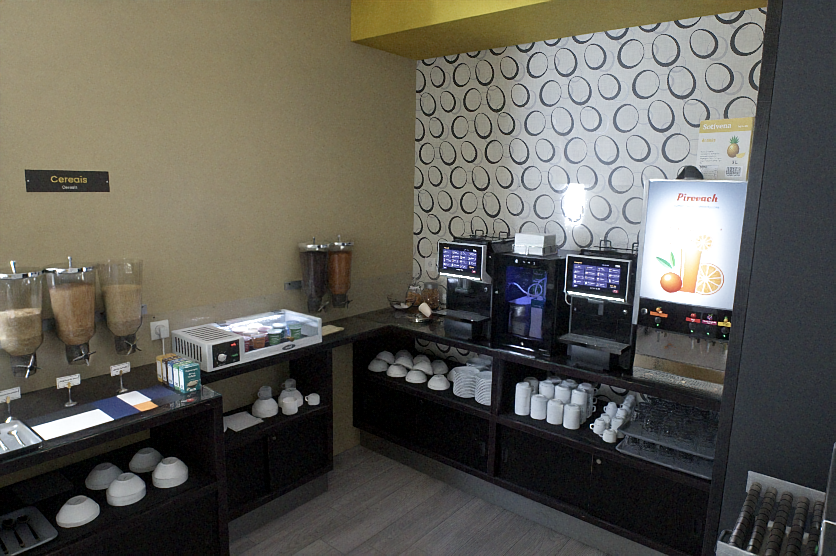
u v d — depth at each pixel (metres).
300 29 2.933
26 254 2.090
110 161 2.283
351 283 3.464
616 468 2.519
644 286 2.328
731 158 2.313
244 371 2.539
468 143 3.500
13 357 2.098
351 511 2.937
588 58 2.955
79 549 1.817
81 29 2.139
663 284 2.266
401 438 3.391
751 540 0.860
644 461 2.437
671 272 2.238
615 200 2.955
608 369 2.518
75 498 1.950
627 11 2.545
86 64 2.168
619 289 2.430
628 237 2.935
